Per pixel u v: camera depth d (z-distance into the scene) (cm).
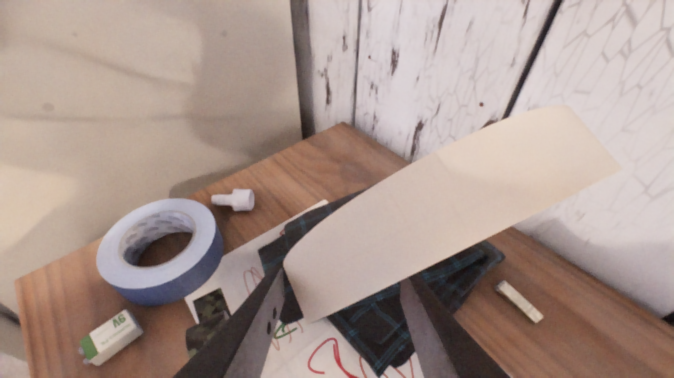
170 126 47.4
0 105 34.0
